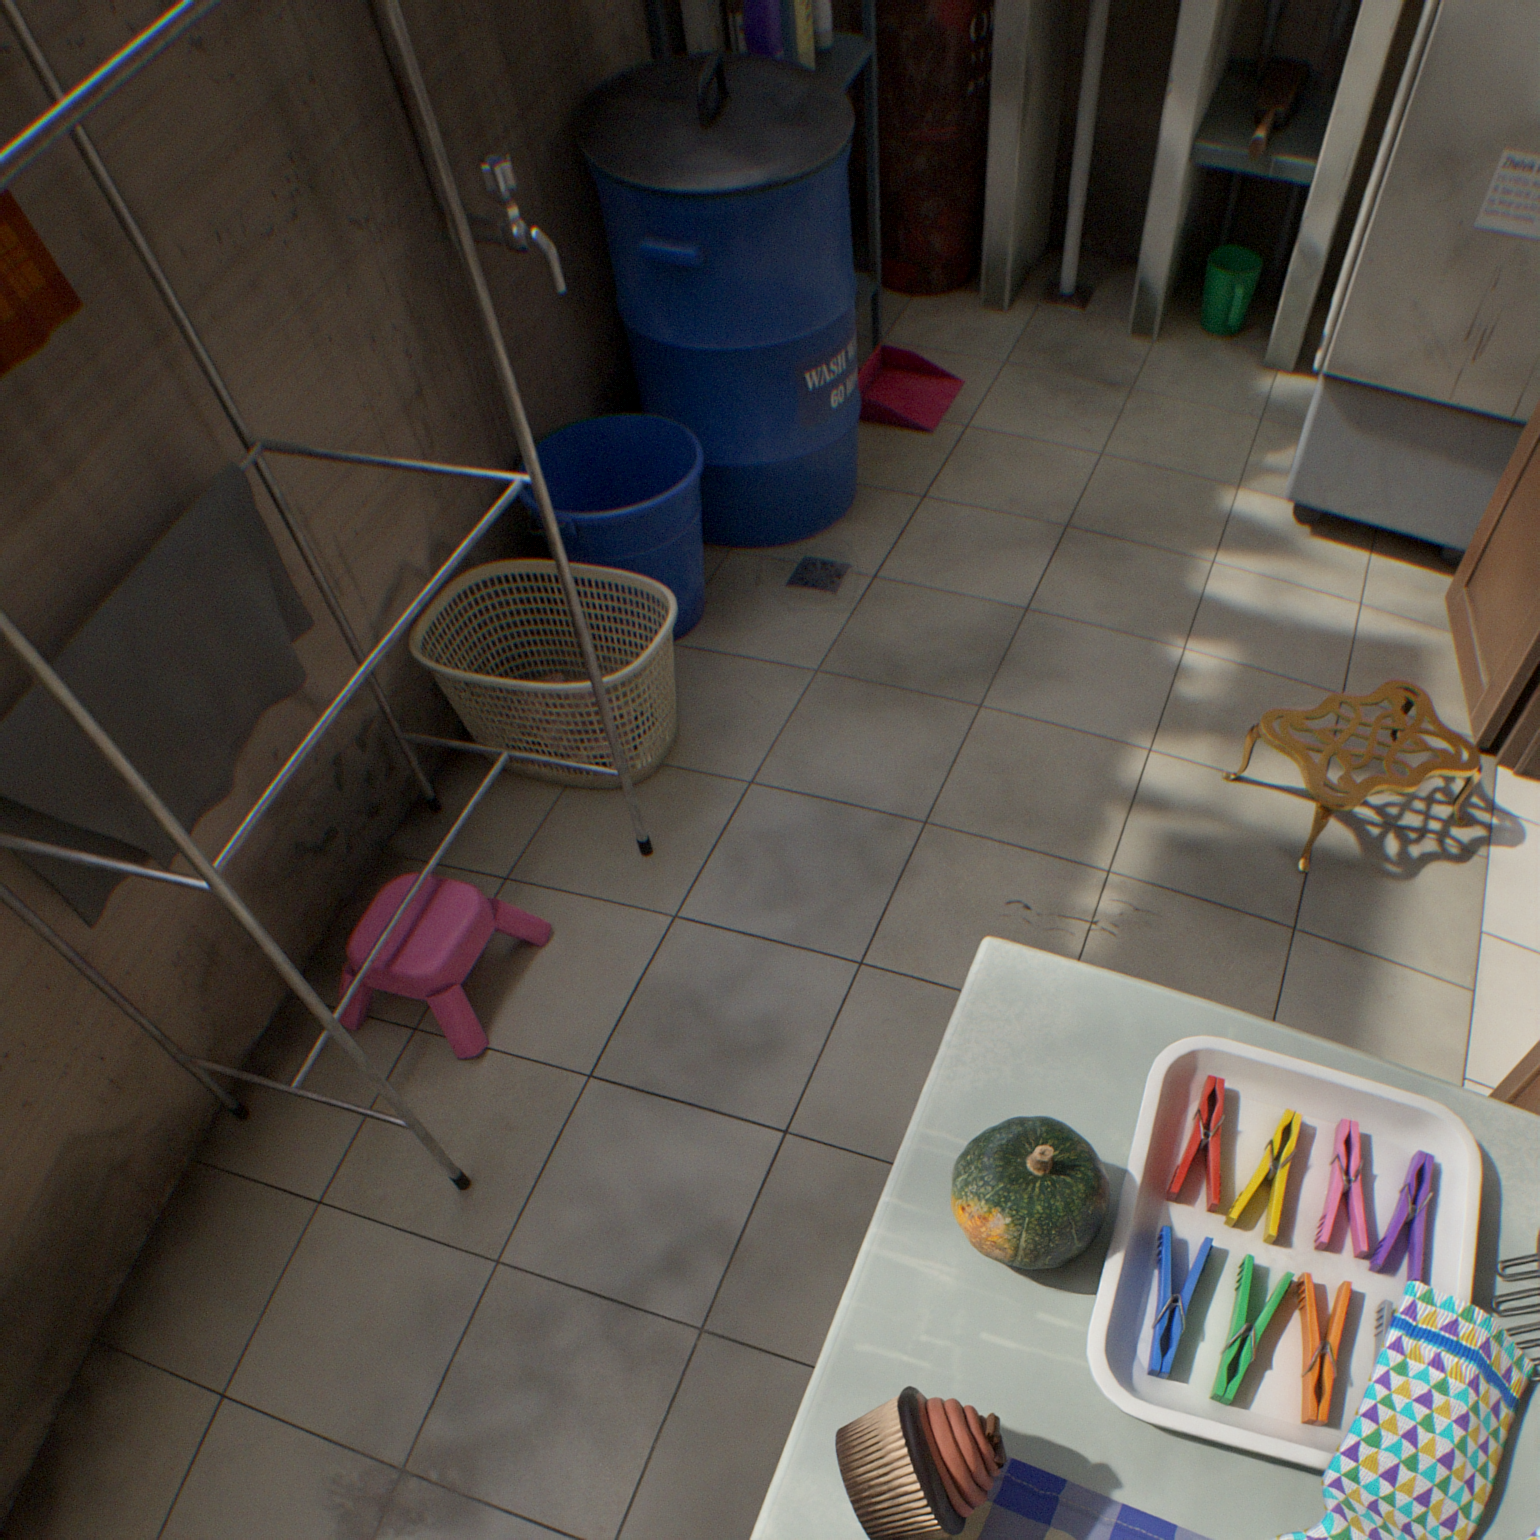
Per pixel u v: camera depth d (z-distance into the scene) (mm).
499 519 1521
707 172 1261
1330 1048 541
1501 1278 501
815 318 1454
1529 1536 460
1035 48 1742
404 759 1551
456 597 1472
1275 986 1496
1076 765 1626
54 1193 1202
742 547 1810
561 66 1300
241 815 1285
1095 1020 544
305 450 1022
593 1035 1470
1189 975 1500
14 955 1044
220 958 1346
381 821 1558
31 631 938
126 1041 1238
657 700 1506
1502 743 1632
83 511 943
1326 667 1714
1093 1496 471
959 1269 503
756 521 1746
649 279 1385
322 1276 1364
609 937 1522
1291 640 1735
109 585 994
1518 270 1357
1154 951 1512
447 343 1284
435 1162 1412
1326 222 1778
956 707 1667
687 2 1425
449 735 1630
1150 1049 539
